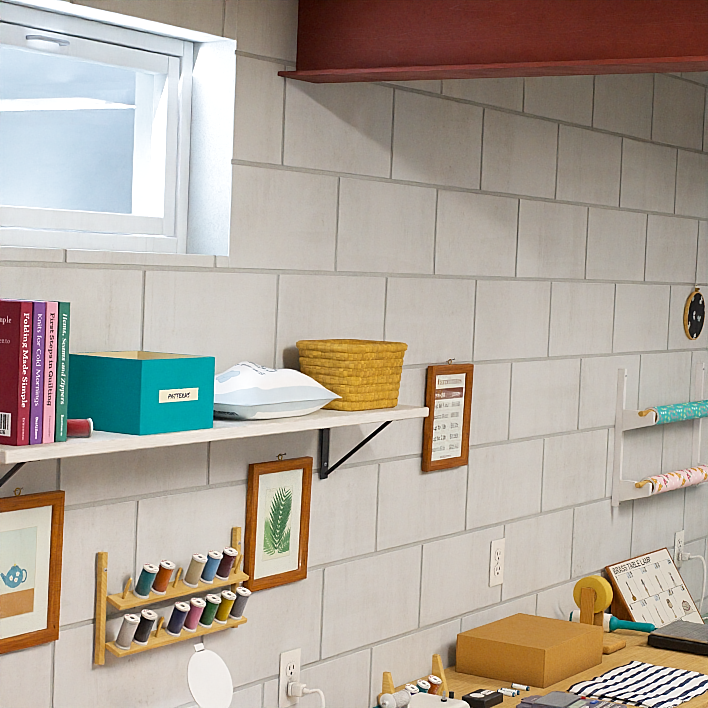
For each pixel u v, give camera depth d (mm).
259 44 3135
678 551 5122
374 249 3527
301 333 3316
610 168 4523
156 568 2878
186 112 3122
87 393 2666
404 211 3621
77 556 2795
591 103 4394
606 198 4514
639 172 4692
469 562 3980
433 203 3725
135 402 2612
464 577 3964
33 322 2414
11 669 2678
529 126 4099
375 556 3612
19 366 2395
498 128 3963
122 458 2877
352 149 3430
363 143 3464
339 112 3380
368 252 3508
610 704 3496
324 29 3202
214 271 3069
